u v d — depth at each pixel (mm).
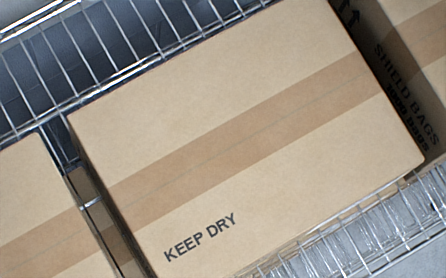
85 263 932
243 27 977
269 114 966
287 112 968
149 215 943
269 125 965
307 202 957
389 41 977
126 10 1320
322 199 958
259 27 978
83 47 1368
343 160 966
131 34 1431
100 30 1339
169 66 966
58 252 932
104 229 1250
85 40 1345
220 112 963
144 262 984
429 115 985
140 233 940
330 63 979
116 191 944
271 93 970
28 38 1217
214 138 959
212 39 973
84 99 1081
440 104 946
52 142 1766
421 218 2359
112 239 1249
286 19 982
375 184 965
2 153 941
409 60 958
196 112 961
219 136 959
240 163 957
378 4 953
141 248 940
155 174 949
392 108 977
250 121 964
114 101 956
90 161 949
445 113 947
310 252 2447
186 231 944
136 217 942
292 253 1640
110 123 953
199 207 948
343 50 982
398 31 949
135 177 947
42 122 1074
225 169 955
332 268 2445
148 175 949
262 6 1113
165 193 947
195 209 947
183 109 960
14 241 930
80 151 1002
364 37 1032
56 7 1171
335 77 977
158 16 1420
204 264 941
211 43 972
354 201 962
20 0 1090
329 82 976
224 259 943
